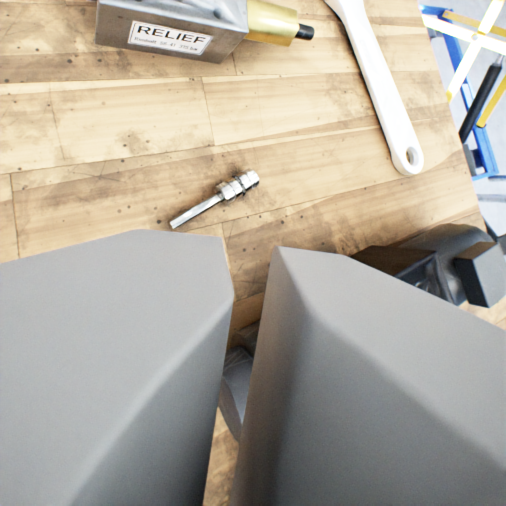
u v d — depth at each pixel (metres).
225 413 0.146
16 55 0.161
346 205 0.225
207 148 0.192
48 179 0.156
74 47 0.173
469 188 0.285
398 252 0.197
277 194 0.205
